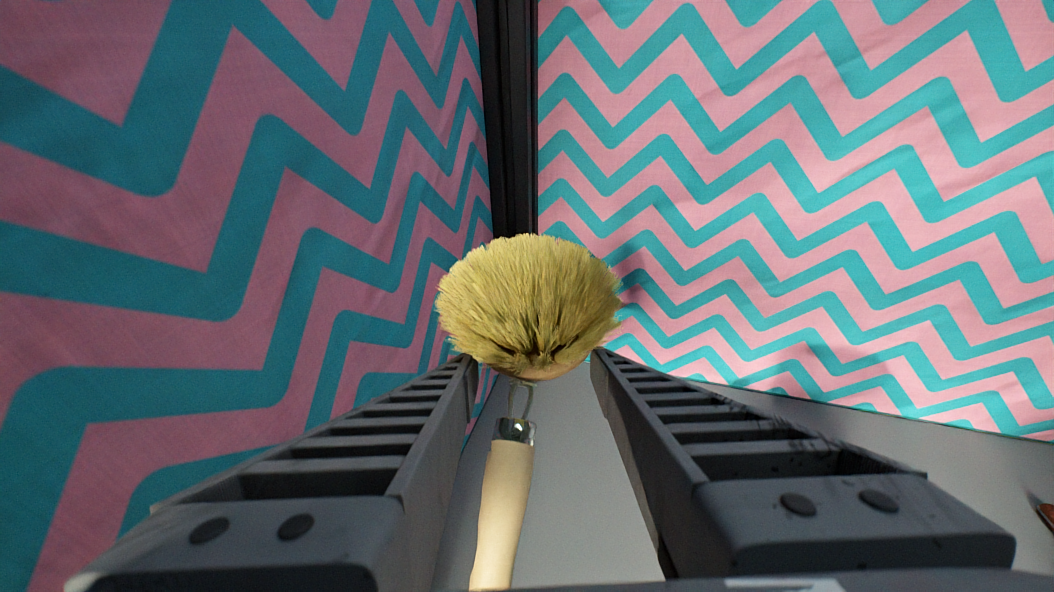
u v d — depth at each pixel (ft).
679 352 1.527
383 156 0.688
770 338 1.387
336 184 0.589
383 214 0.712
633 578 1.002
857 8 0.867
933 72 0.892
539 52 1.079
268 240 0.491
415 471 0.224
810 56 0.933
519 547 1.066
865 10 0.865
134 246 0.358
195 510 0.191
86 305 0.332
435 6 0.780
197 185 0.403
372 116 0.646
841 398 1.448
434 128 0.842
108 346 0.350
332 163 0.576
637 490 0.308
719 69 0.993
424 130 0.805
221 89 0.412
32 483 0.315
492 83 1.036
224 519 0.182
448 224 0.973
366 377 0.732
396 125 0.712
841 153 1.025
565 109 1.143
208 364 0.440
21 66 0.279
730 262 1.269
